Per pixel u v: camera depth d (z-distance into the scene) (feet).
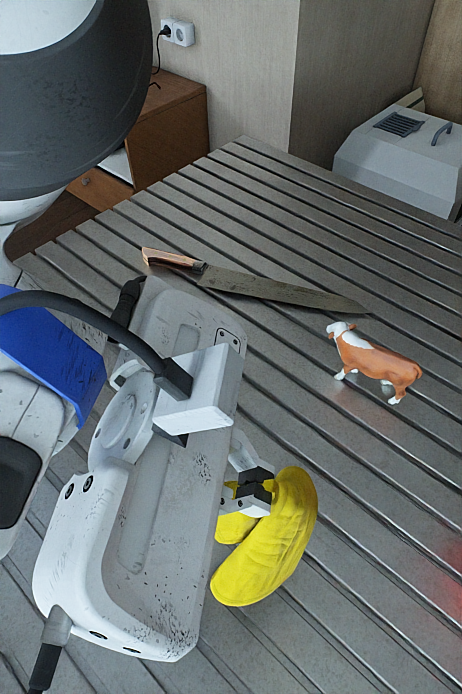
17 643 1.500
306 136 5.697
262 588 1.178
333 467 1.866
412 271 2.621
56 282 2.589
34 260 2.713
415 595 1.605
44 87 0.392
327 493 1.799
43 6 0.369
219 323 1.029
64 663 1.464
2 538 0.561
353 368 2.032
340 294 2.494
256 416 2.022
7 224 0.696
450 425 1.979
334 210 2.980
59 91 0.402
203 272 2.571
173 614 0.709
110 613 0.634
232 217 2.967
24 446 0.606
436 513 1.753
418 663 1.449
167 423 0.687
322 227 2.890
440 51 6.614
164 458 0.815
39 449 0.620
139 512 0.747
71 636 1.510
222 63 5.480
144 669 1.451
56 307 0.558
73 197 7.334
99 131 0.459
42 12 0.370
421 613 1.536
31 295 0.555
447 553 1.653
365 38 5.564
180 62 5.919
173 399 0.690
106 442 0.815
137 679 1.435
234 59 5.332
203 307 1.014
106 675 1.442
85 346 0.678
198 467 0.844
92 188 6.505
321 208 3.001
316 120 5.680
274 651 1.508
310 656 1.465
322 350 2.250
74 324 0.695
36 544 1.695
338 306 2.401
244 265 2.676
